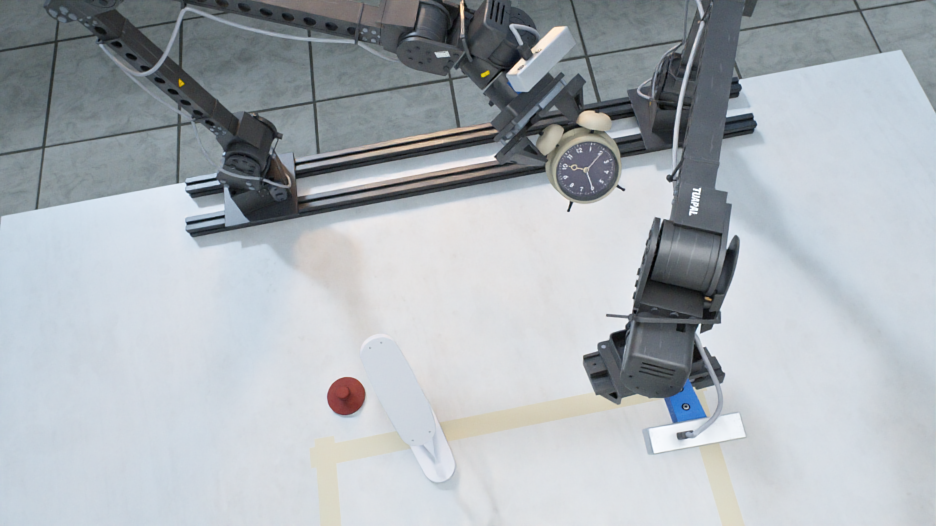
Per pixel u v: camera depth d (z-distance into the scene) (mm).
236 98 2405
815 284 1240
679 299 659
